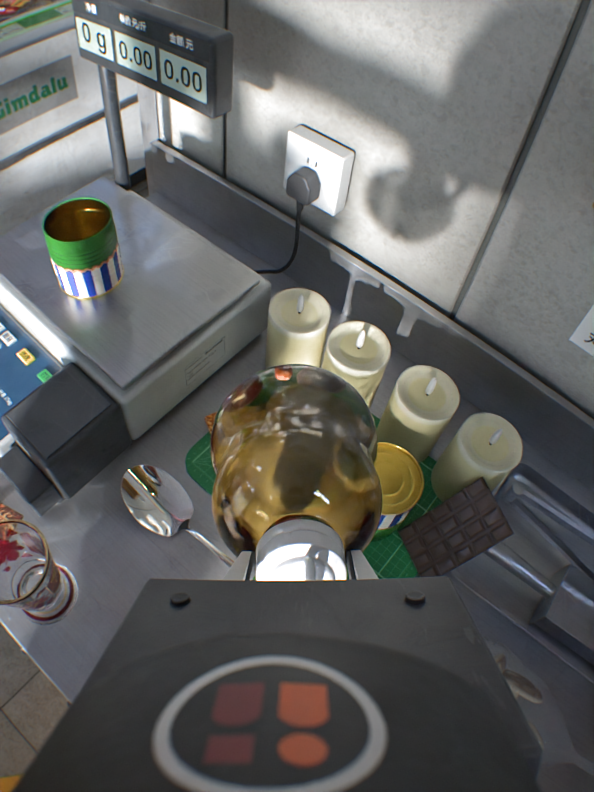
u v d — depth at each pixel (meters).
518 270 0.591
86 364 0.605
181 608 0.159
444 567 0.587
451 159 0.558
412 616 0.152
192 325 0.627
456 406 0.612
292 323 0.661
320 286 0.807
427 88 0.520
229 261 0.688
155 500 0.625
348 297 0.781
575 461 0.677
